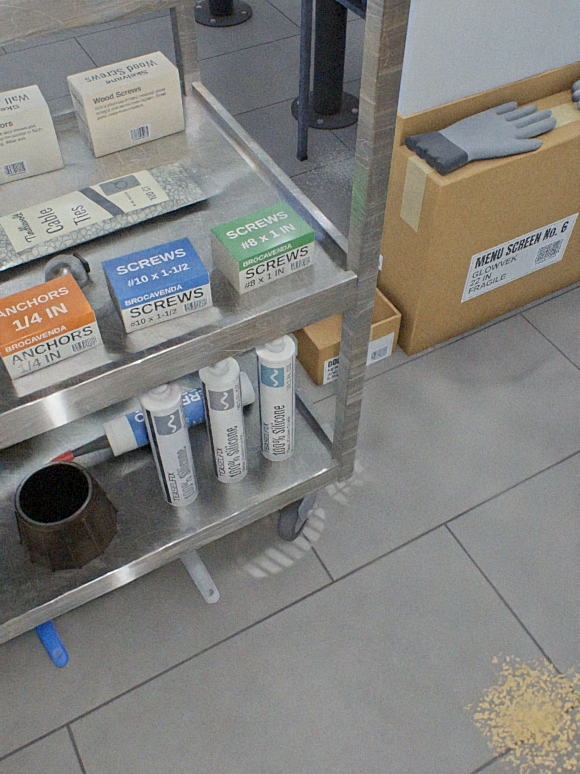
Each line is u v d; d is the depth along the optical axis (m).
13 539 0.966
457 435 1.268
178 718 0.977
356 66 2.073
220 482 1.021
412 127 1.151
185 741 0.959
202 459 1.045
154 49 2.136
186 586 1.094
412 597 1.083
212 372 0.860
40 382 0.687
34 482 0.937
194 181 0.885
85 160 0.913
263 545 1.137
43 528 0.881
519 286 1.404
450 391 1.329
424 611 1.070
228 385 0.861
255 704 0.988
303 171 1.756
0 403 0.671
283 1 2.334
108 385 0.683
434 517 1.167
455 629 1.053
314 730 0.968
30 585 0.926
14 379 0.689
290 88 1.997
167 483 0.955
